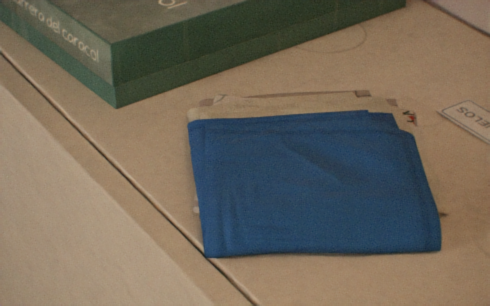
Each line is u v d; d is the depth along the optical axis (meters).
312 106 0.764
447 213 0.679
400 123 0.749
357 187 0.676
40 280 0.872
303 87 0.809
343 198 0.667
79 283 0.797
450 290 0.627
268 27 0.832
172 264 0.651
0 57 0.849
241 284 0.632
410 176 0.689
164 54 0.785
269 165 0.695
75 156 0.740
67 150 0.745
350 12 0.879
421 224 0.653
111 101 0.784
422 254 0.653
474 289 0.627
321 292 0.625
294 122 0.738
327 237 0.646
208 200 0.666
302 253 0.654
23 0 0.842
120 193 0.706
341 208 0.661
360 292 0.625
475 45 0.862
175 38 0.785
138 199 0.701
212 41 0.806
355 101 0.771
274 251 0.646
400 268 0.642
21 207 0.859
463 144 0.748
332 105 0.765
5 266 0.943
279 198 0.665
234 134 0.725
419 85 0.812
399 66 0.834
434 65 0.836
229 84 0.812
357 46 0.860
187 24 0.785
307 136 0.723
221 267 0.646
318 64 0.836
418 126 0.766
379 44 0.862
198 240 0.664
